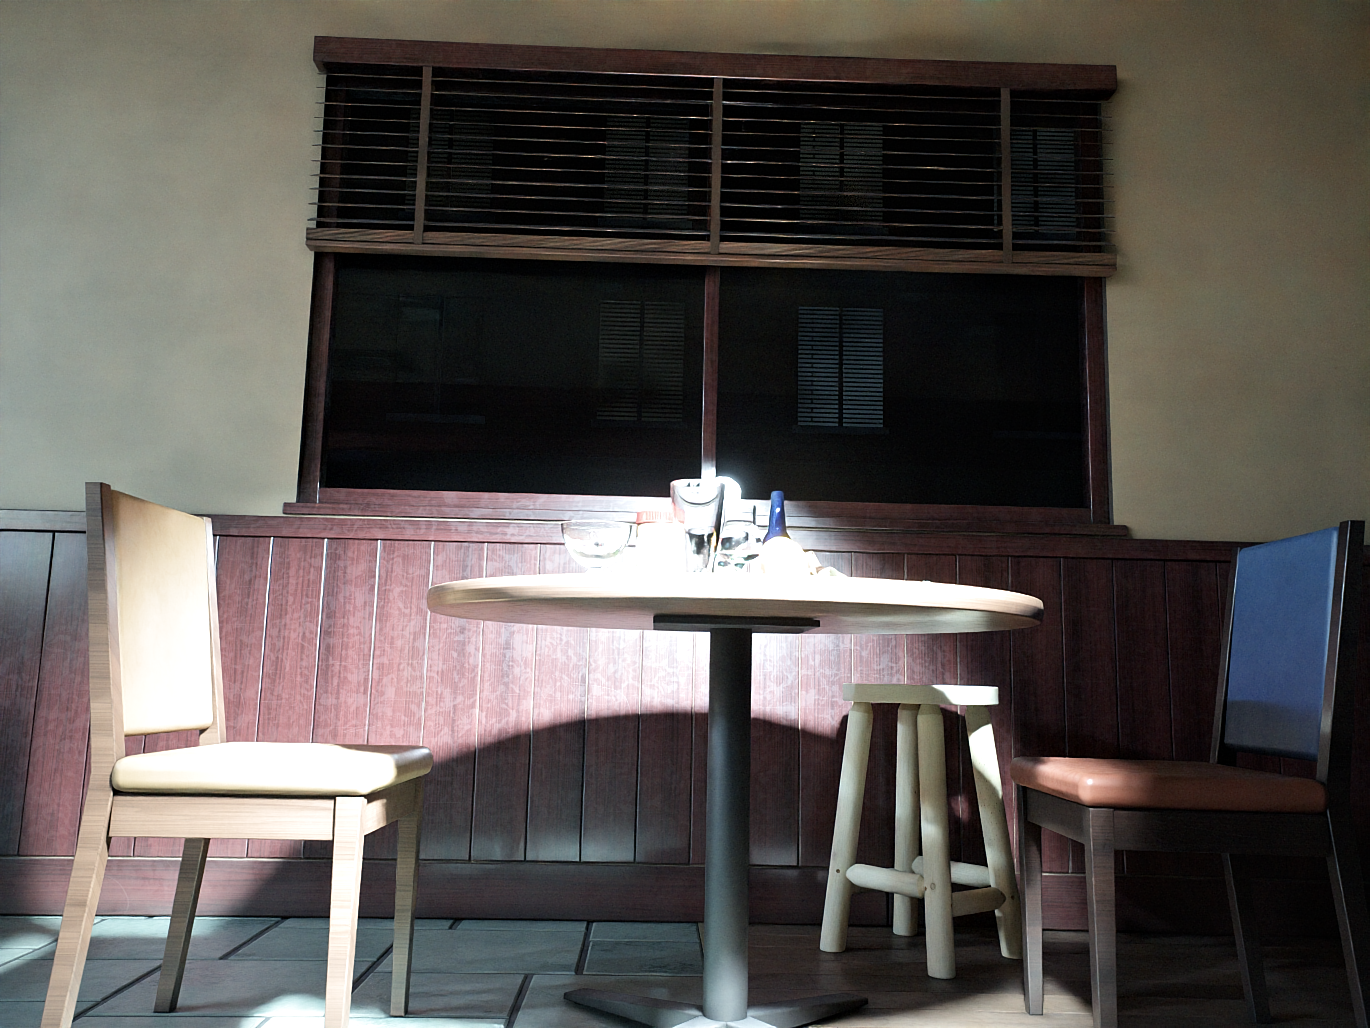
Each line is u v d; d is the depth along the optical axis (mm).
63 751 2952
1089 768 1985
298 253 3177
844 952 2657
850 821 2697
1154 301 3230
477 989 2278
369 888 2922
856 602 1559
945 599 1617
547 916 2924
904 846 2856
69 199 3181
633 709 3010
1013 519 3149
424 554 3055
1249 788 1865
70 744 2956
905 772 2863
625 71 3216
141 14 3268
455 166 3170
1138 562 3109
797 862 2964
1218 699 2298
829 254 3161
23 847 2915
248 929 2774
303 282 3165
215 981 2308
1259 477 3162
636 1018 2060
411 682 3004
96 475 3068
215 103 3235
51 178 3188
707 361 3197
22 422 3084
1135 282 3237
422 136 3175
